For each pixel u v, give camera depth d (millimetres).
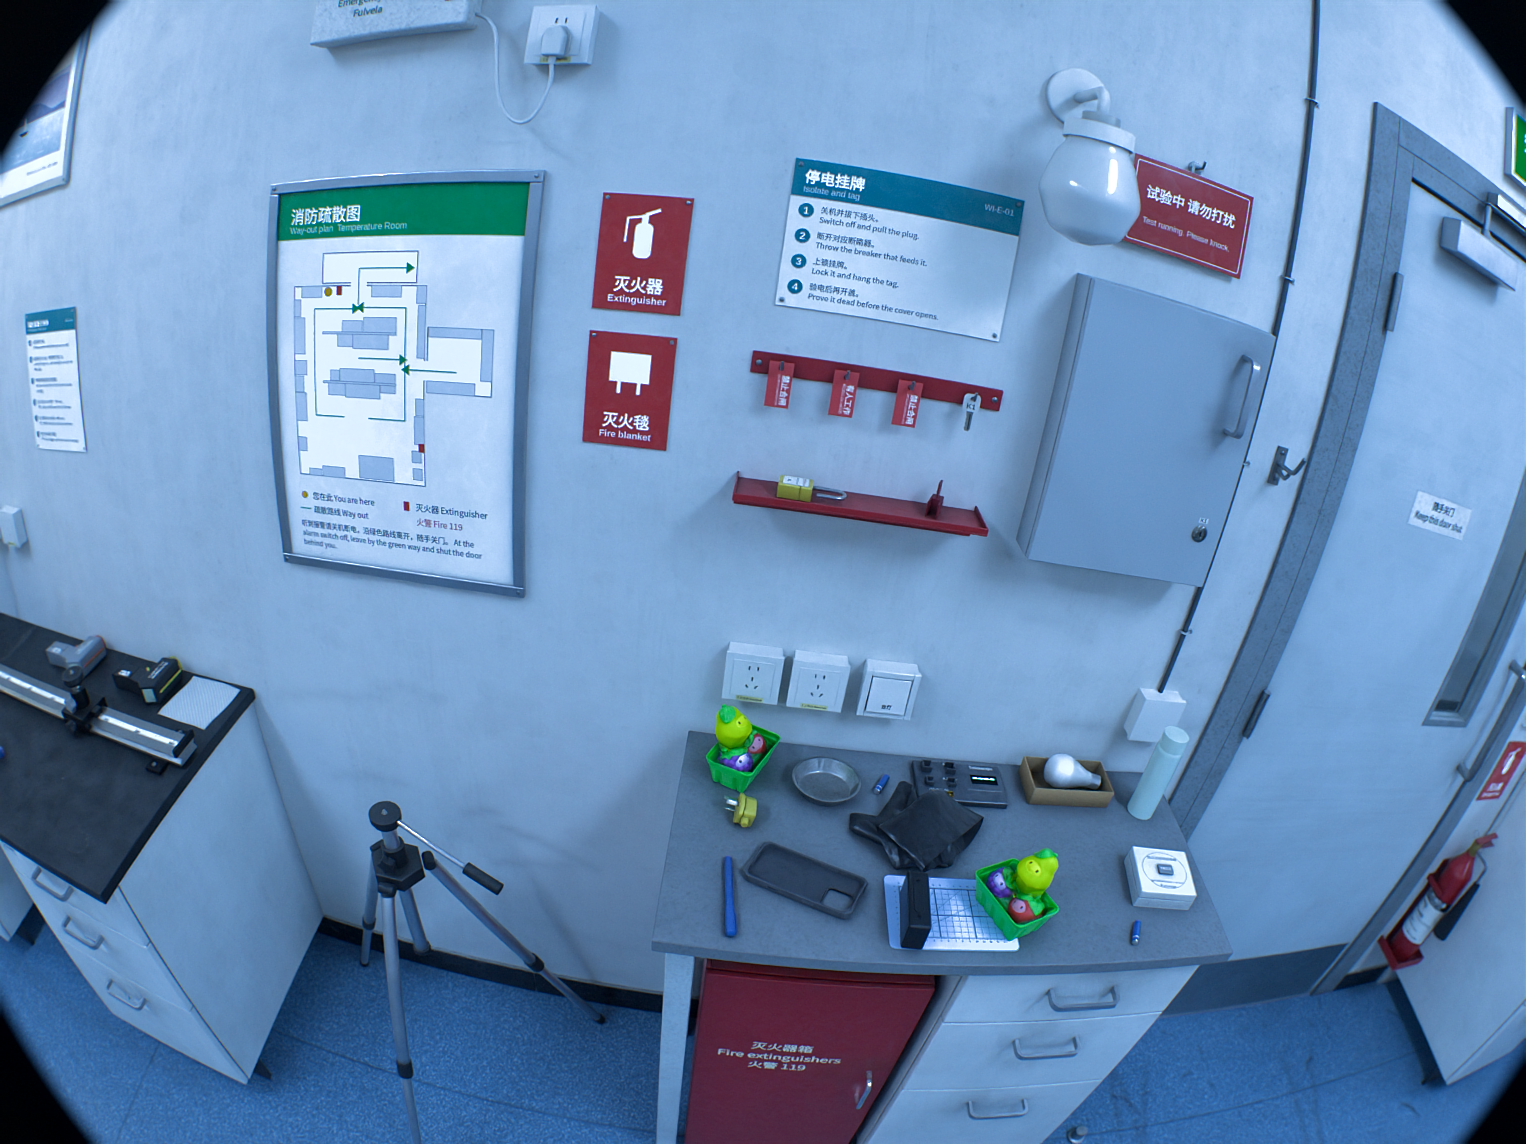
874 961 942
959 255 975
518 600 1229
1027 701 1294
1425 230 873
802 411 1084
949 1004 1062
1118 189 773
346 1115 1267
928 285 996
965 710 1303
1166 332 941
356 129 887
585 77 872
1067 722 1313
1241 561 1165
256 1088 1235
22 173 813
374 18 767
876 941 972
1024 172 919
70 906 918
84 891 815
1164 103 852
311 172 912
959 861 1119
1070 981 1027
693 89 883
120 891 877
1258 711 1272
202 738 1180
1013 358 1039
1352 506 1110
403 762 1400
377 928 1668
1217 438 1004
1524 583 1174
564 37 798
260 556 1205
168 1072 1156
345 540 1181
